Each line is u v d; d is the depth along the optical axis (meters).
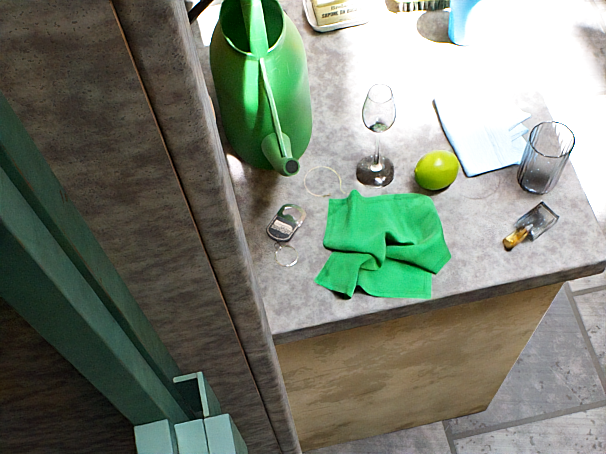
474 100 1.139
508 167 1.109
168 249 0.535
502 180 1.101
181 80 0.385
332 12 1.203
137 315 0.586
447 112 1.129
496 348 1.365
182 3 0.436
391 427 1.745
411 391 1.504
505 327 1.269
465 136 1.115
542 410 1.792
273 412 0.956
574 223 1.067
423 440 1.781
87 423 0.842
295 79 1.002
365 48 1.211
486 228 1.073
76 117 0.394
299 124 1.070
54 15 0.332
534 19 2.249
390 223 1.067
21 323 0.591
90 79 0.371
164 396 0.648
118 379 0.541
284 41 0.976
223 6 0.995
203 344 0.706
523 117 1.128
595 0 2.265
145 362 0.596
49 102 0.380
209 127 0.433
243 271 0.592
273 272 1.066
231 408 0.904
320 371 1.274
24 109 0.380
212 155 0.450
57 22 0.336
